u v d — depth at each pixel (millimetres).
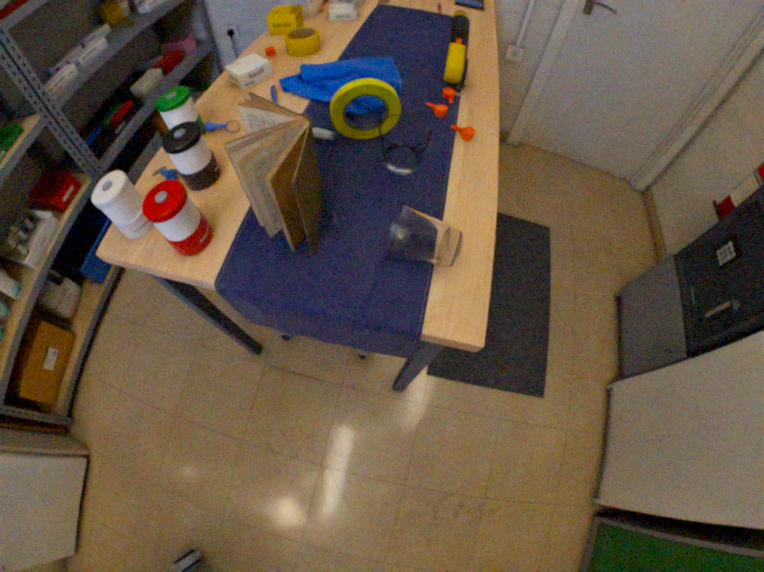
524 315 1433
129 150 1551
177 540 1039
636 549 766
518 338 1394
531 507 1137
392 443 1234
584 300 1474
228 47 1540
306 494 1152
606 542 935
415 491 1167
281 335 1310
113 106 1198
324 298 472
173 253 496
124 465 1134
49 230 947
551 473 1187
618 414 1148
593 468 1188
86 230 1433
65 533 868
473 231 523
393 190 546
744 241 665
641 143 1515
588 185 1758
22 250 904
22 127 697
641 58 1055
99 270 1288
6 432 749
